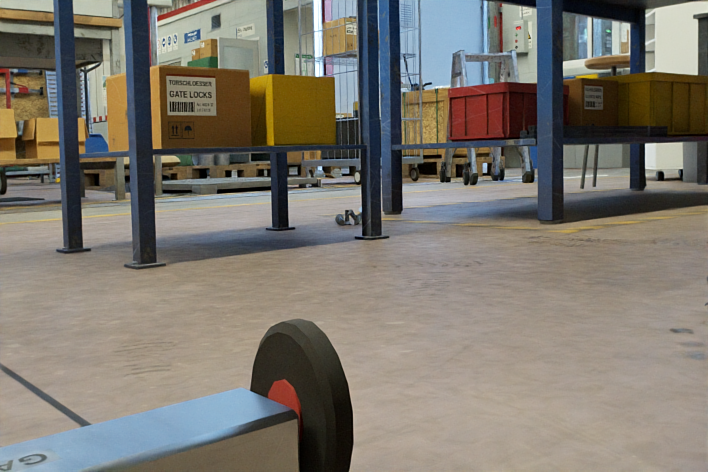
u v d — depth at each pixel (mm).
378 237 2142
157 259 1863
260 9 15211
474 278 1432
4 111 4574
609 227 2274
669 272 1432
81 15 4673
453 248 1889
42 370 887
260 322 1107
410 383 790
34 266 1811
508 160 10636
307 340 497
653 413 678
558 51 2400
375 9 2122
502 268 1543
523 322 1053
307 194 4846
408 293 1299
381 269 1581
